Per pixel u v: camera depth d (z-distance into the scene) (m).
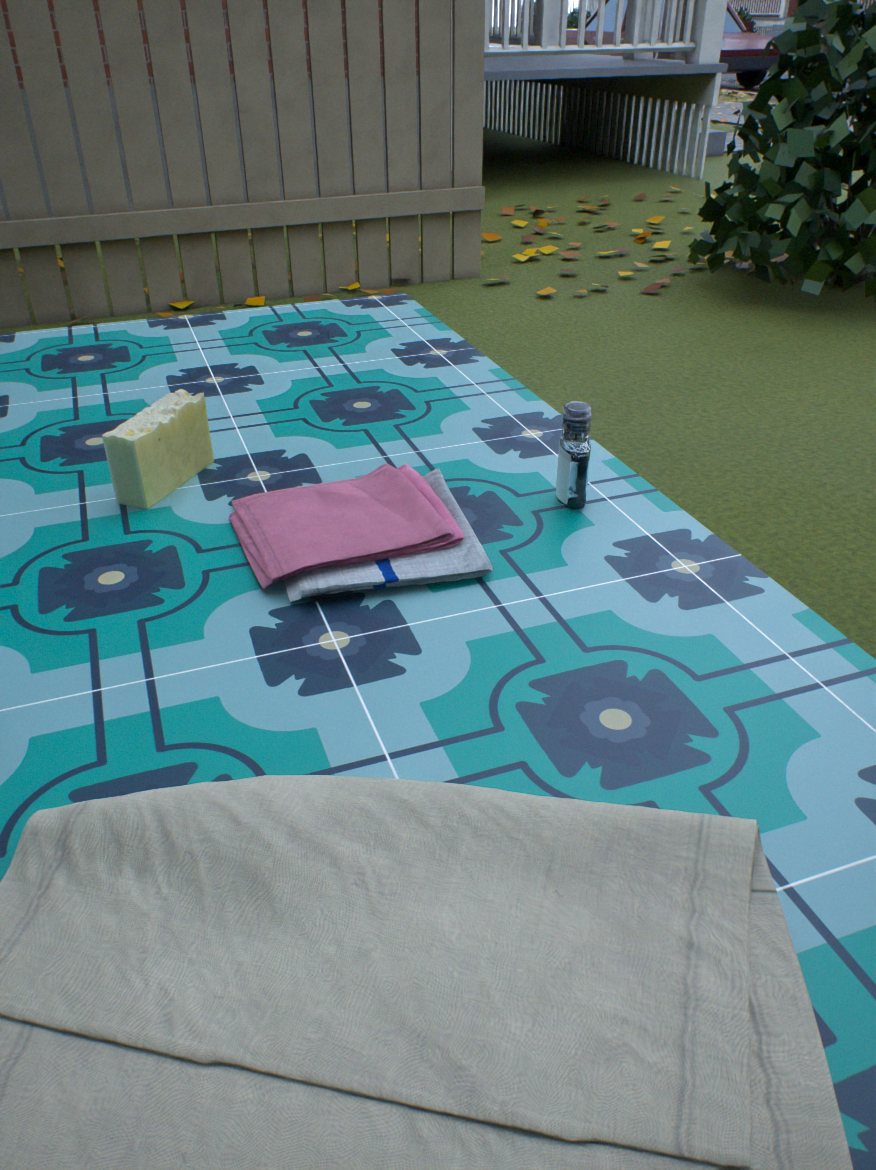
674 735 0.459
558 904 0.368
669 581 0.583
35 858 0.382
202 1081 0.311
